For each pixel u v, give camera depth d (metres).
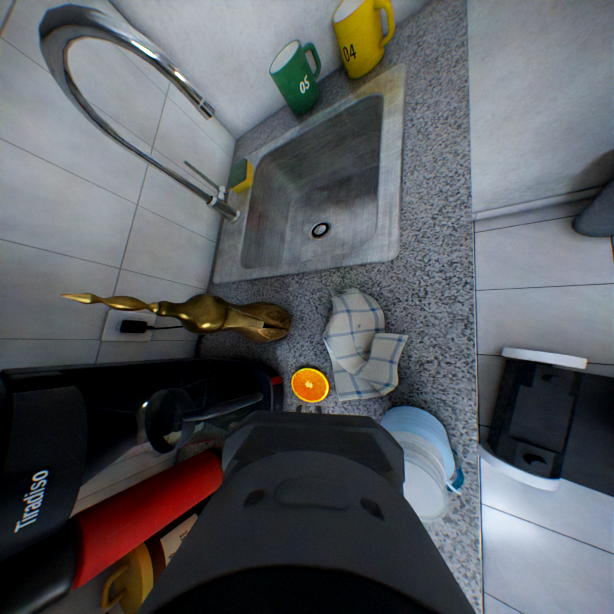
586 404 0.627
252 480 0.067
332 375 0.335
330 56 0.459
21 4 0.311
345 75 0.453
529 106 0.529
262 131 0.590
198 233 0.559
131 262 0.432
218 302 0.263
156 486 0.326
